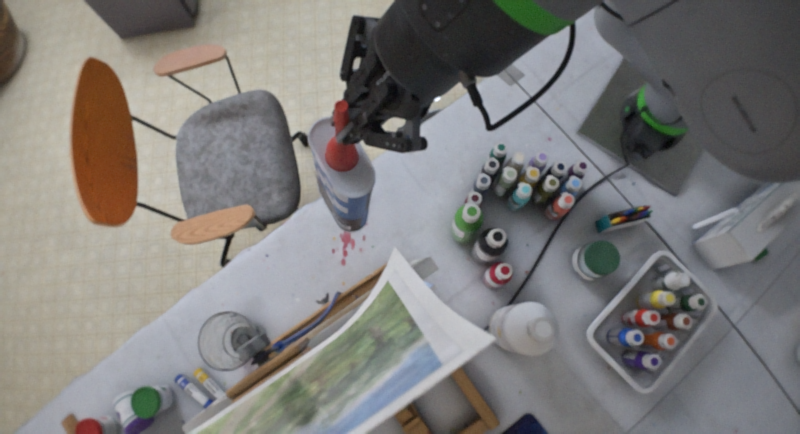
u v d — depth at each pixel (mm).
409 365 174
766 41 153
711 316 777
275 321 850
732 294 845
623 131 870
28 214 1678
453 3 226
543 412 801
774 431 776
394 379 168
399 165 924
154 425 804
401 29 271
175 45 1855
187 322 852
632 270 862
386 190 911
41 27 1921
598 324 780
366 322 294
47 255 1633
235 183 1191
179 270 1611
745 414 787
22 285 1605
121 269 1615
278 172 1204
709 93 183
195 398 798
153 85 1808
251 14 1883
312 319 758
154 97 1793
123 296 1590
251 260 880
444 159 926
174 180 1699
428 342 190
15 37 1774
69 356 1536
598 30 802
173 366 831
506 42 240
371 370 208
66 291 1597
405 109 324
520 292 856
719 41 165
